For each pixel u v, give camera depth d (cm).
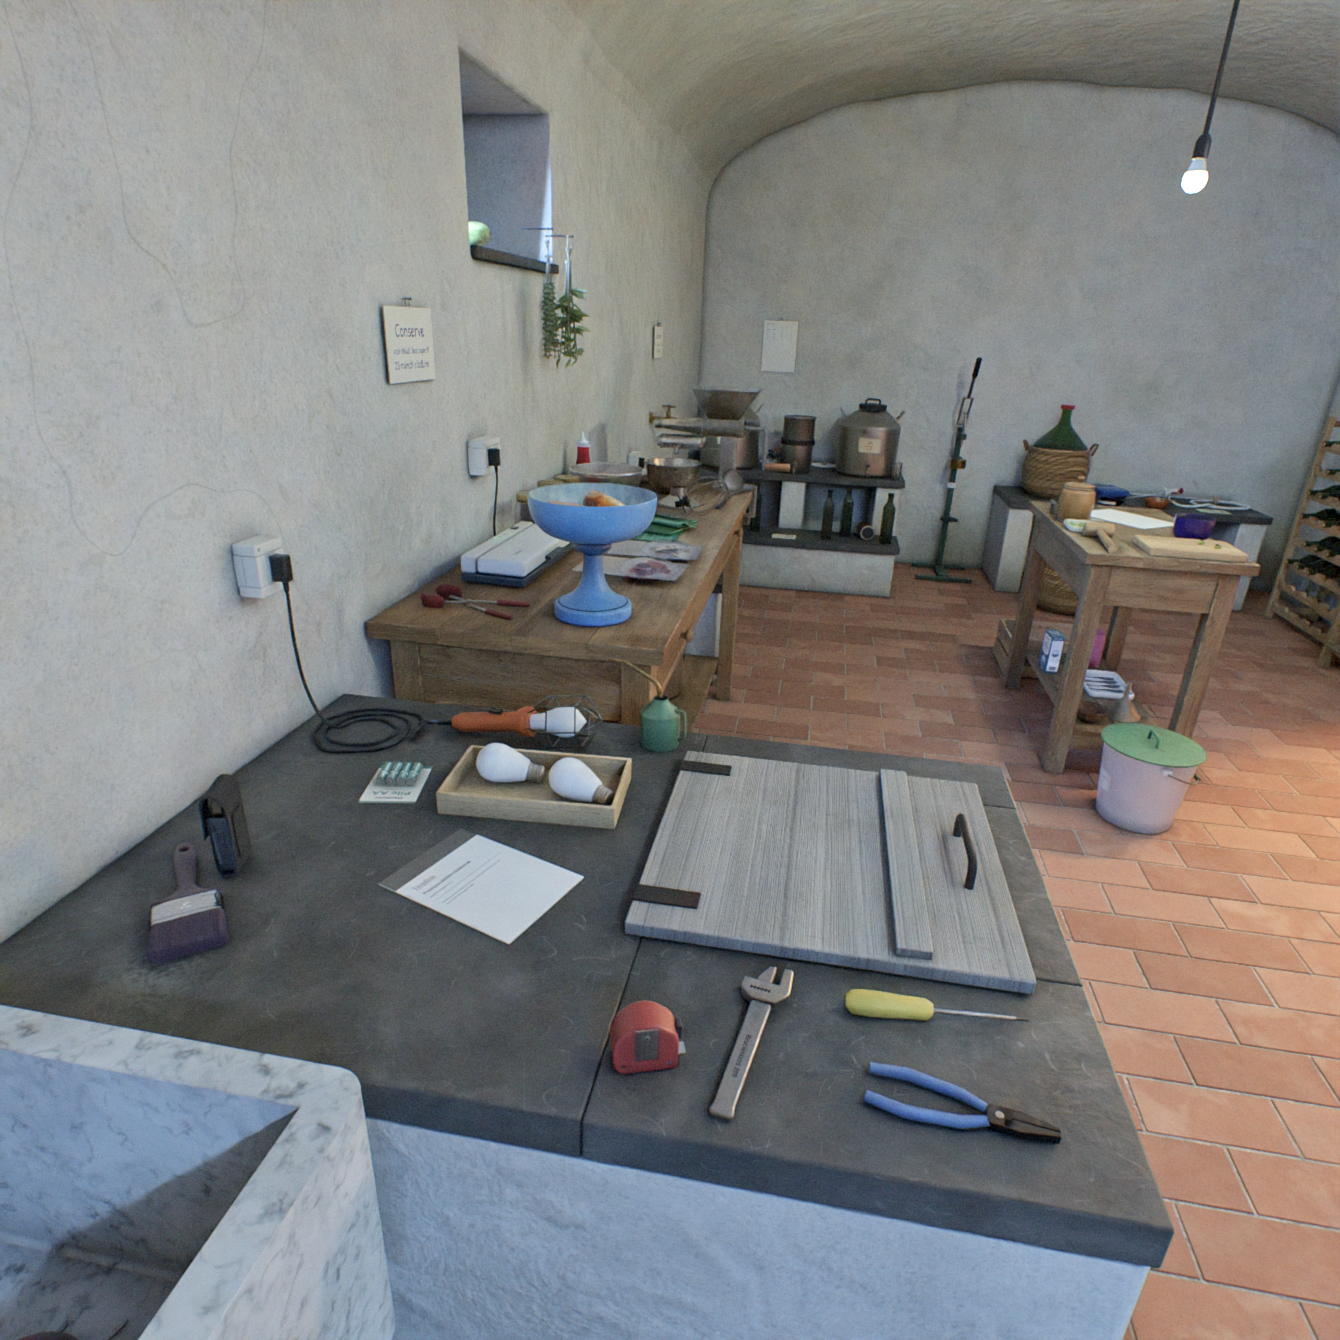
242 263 121.2
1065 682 283.3
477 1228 83.6
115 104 97.9
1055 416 513.2
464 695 170.0
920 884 104.1
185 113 108.1
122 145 99.4
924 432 529.9
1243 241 464.0
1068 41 391.0
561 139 246.0
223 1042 81.9
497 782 128.8
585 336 288.6
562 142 247.1
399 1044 82.4
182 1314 50.6
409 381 170.5
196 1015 84.9
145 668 111.0
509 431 228.8
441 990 89.2
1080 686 282.7
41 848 98.1
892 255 496.5
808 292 511.7
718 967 93.9
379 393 161.7
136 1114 68.3
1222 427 499.6
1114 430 510.3
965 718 336.2
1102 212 470.6
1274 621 470.6
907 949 93.3
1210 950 212.1
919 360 515.0
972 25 371.1
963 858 111.8
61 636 97.9
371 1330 71.4
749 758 135.7
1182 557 261.1
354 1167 65.4
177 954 91.8
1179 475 513.5
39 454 92.9
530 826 118.8
